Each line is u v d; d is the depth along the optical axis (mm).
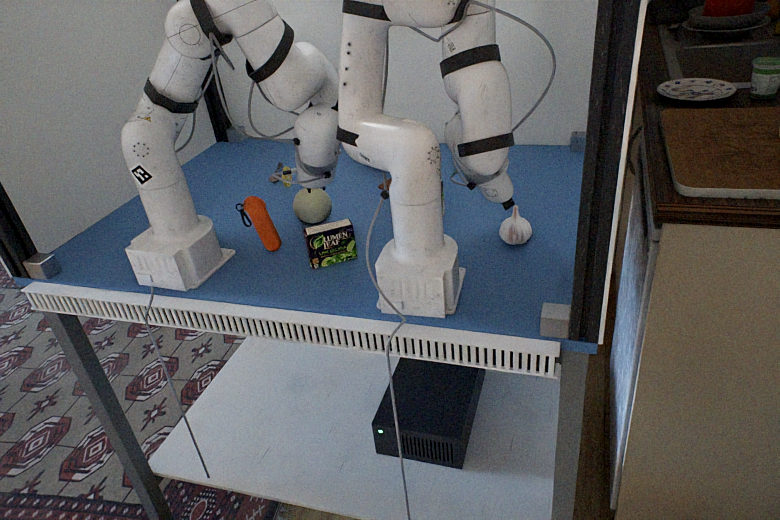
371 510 1329
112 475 1771
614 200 702
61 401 2066
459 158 916
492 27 833
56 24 1178
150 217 1016
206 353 2212
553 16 1292
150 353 2244
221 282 1045
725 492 1297
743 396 1150
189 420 1617
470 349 856
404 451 1423
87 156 1264
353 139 862
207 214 1286
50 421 1990
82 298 1052
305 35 1478
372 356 1767
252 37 885
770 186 959
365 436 1510
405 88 1476
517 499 1320
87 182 1269
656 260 1060
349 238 1045
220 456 1501
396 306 904
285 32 906
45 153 1171
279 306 967
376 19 810
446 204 1226
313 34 1471
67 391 2106
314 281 1021
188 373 2126
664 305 1092
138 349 2272
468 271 1004
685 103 1376
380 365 1730
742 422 1184
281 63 907
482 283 970
